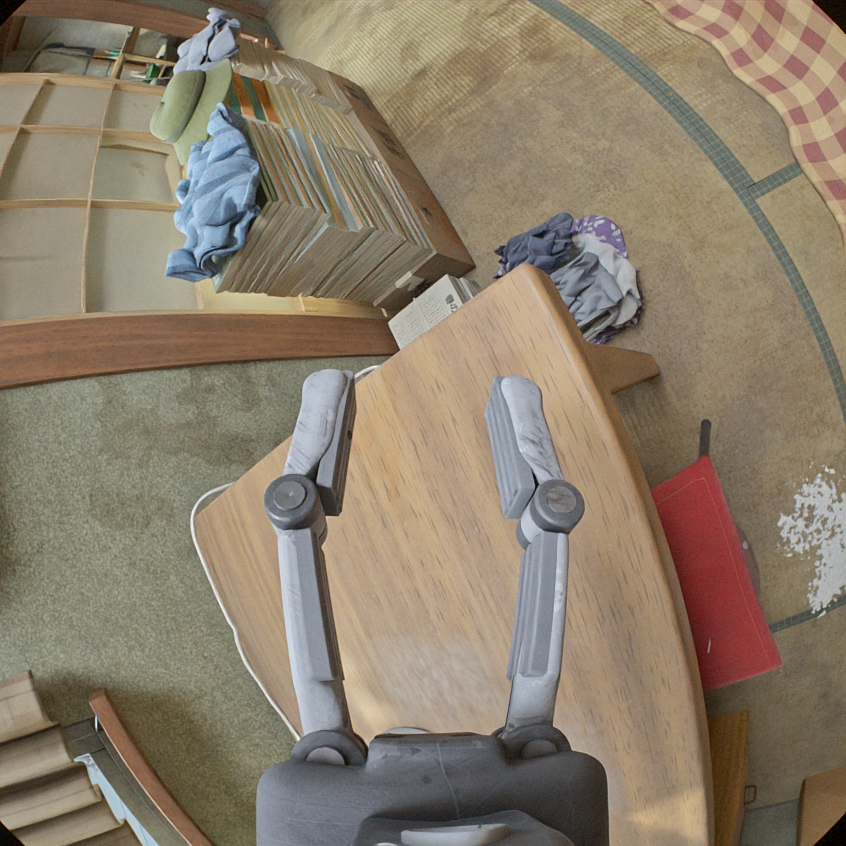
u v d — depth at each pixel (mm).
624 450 147
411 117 979
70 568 338
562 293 678
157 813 244
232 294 741
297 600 65
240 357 643
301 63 838
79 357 427
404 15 902
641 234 690
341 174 675
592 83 651
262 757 393
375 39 997
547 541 76
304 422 93
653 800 133
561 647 62
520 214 850
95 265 524
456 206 950
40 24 1077
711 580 319
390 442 218
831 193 374
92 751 249
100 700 263
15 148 384
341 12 1069
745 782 435
